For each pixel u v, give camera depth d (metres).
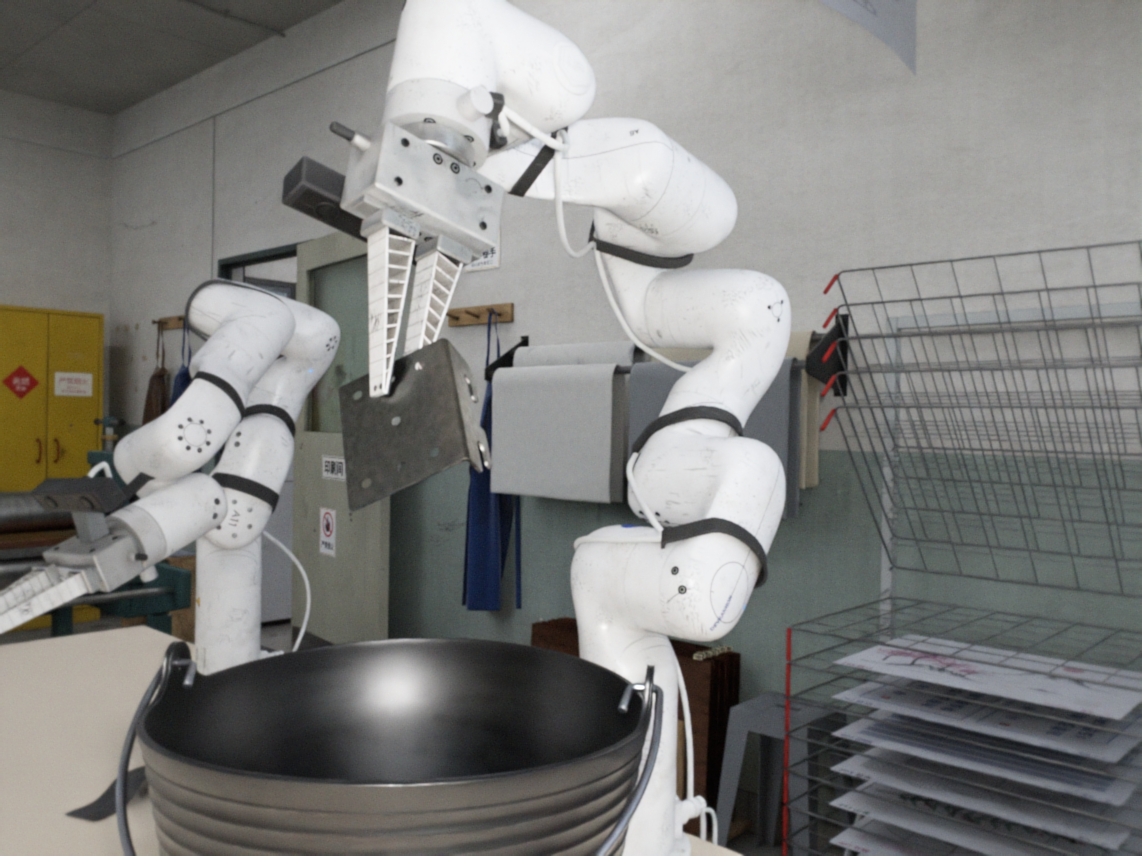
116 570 1.044
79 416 5.495
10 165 5.610
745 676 2.862
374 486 0.561
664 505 0.917
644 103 3.135
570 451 3.080
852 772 2.030
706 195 0.889
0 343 5.188
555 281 3.404
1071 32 2.263
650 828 0.879
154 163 5.620
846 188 2.650
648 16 3.126
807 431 2.683
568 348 3.237
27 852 0.897
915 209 2.517
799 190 2.748
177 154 5.419
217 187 5.098
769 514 0.877
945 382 2.216
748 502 0.857
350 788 0.485
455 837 0.501
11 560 2.642
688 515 0.902
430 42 0.644
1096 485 2.222
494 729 0.789
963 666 2.031
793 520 2.755
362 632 3.862
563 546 3.370
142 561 1.100
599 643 0.886
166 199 5.510
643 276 1.015
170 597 2.572
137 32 4.703
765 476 0.875
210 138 5.154
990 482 2.269
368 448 0.580
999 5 2.375
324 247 4.184
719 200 0.907
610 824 0.576
